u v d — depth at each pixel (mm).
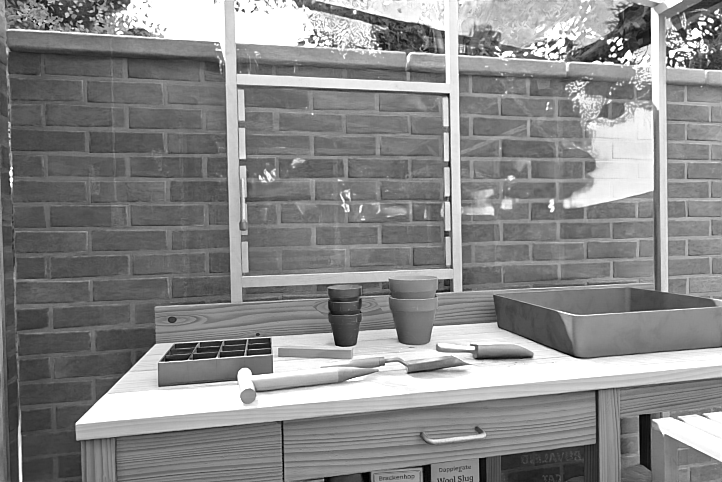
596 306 1479
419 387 877
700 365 978
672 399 994
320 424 843
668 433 868
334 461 849
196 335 1302
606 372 944
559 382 907
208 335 1309
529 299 1436
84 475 760
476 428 897
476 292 1467
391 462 870
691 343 1095
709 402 1013
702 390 1009
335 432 849
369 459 862
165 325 1286
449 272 1486
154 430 762
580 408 948
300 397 836
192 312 1300
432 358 1000
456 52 1482
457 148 1486
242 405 803
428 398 855
